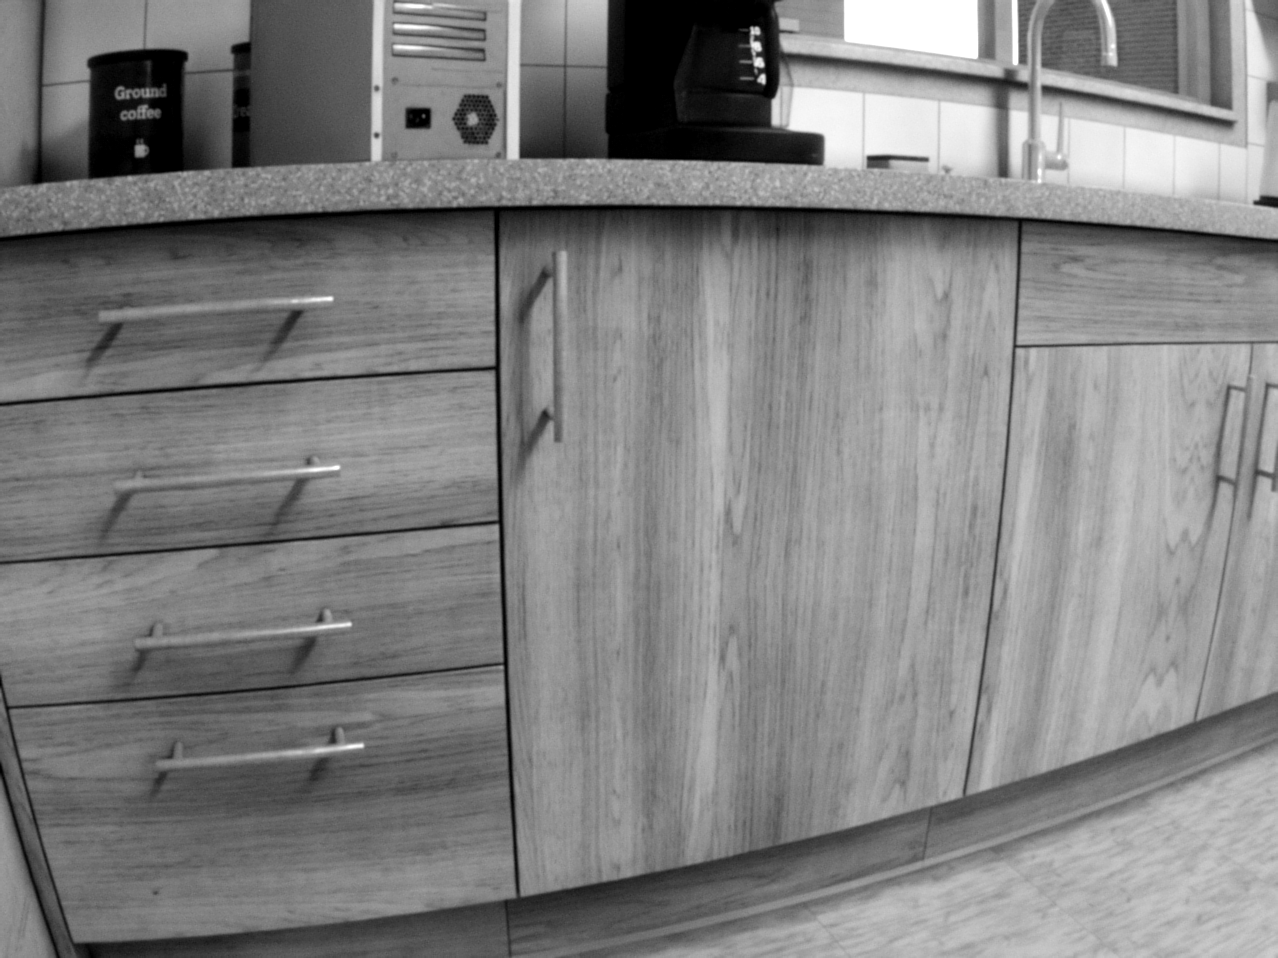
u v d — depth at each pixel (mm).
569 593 1063
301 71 1020
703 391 1063
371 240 922
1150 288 1240
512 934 1211
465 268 957
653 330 1031
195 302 881
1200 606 1409
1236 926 1196
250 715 978
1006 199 1089
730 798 1188
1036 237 1161
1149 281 1237
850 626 1189
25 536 867
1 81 1044
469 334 972
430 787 1059
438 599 1018
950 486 1193
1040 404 1214
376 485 973
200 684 955
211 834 989
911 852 1400
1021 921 1274
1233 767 1604
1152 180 1935
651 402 1047
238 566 945
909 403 1149
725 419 1078
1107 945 1203
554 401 972
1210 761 1614
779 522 1126
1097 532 1294
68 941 956
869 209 1036
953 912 1308
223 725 971
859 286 1096
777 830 1224
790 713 1188
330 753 968
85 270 839
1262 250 1305
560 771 1106
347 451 957
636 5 1277
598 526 1057
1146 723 1424
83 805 936
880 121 1704
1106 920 1254
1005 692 1300
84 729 922
